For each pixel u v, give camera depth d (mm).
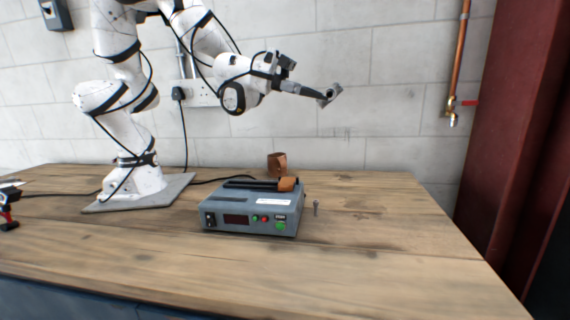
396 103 834
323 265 445
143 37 943
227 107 670
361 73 825
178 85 936
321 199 705
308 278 416
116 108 646
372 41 784
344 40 800
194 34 588
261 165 1032
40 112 1195
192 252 500
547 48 521
